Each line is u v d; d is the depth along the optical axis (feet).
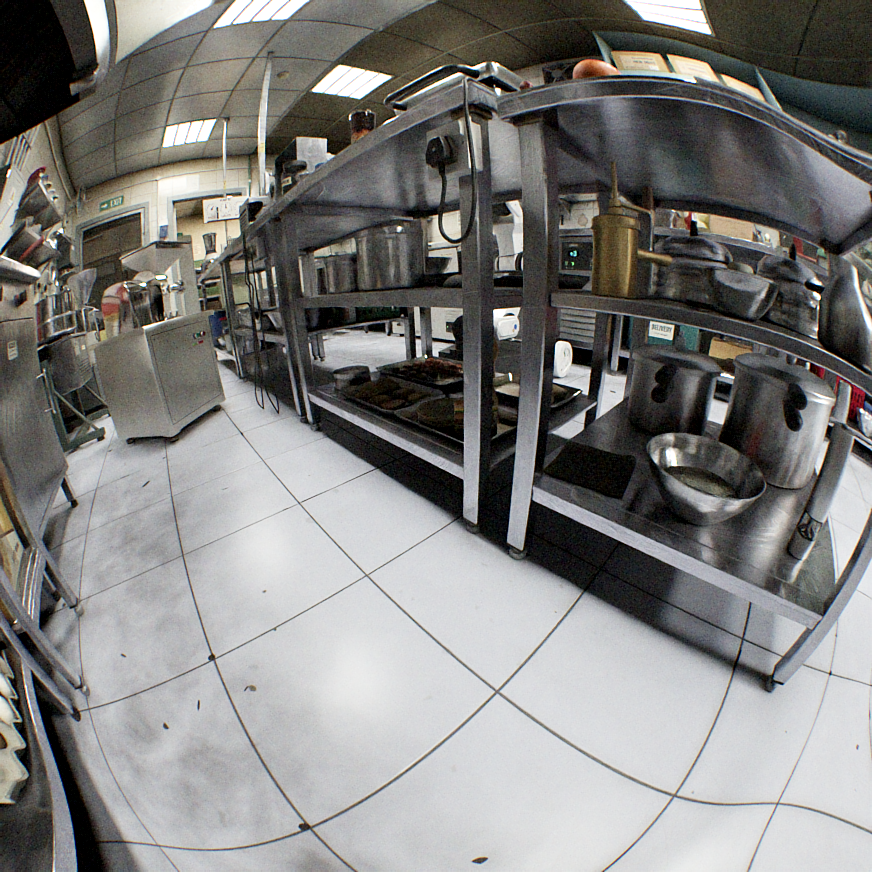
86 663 1.132
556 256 1.394
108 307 3.270
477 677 1.463
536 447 1.767
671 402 2.168
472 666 1.517
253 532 2.494
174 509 2.739
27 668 0.415
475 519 2.340
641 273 2.540
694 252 1.681
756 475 1.298
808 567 0.946
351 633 1.715
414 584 2.039
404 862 0.615
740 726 0.804
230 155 9.886
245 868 0.340
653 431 2.342
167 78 2.682
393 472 3.271
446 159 1.299
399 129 1.532
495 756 1.086
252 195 11.432
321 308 4.427
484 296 1.719
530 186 1.247
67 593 1.364
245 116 7.099
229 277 5.913
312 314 4.373
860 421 2.394
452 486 3.015
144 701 1.098
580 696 1.292
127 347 3.458
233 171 10.381
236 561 2.195
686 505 1.316
